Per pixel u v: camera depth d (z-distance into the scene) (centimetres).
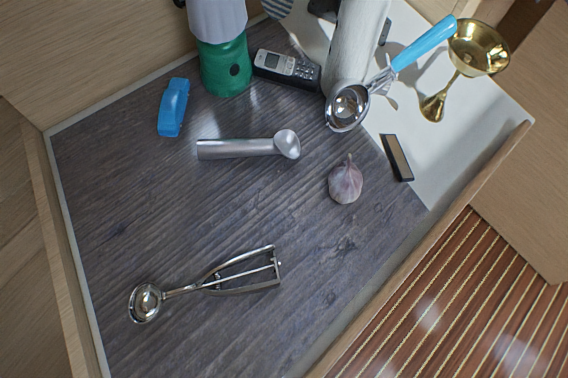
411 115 46.6
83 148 40.9
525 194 103.5
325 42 53.1
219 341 31.3
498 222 119.0
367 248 36.5
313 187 39.9
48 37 35.3
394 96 48.2
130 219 36.7
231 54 40.6
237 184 39.5
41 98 39.2
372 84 39.6
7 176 55.0
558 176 91.3
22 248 62.5
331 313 33.0
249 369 30.3
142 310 31.7
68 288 31.3
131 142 41.7
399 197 39.8
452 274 114.1
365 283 34.6
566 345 104.3
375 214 38.6
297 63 46.5
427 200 40.1
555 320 108.1
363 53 38.0
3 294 62.8
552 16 73.2
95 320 31.8
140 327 31.5
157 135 42.4
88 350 29.7
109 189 38.4
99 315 31.8
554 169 91.3
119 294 32.9
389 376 98.1
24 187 58.2
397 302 108.6
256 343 31.4
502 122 46.9
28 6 32.0
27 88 37.3
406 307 108.0
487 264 116.5
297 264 35.3
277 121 44.5
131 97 45.2
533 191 100.6
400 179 39.8
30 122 40.3
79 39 37.7
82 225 36.1
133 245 35.3
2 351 67.7
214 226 36.8
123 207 37.4
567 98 79.2
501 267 116.2
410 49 37.1
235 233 36.6
